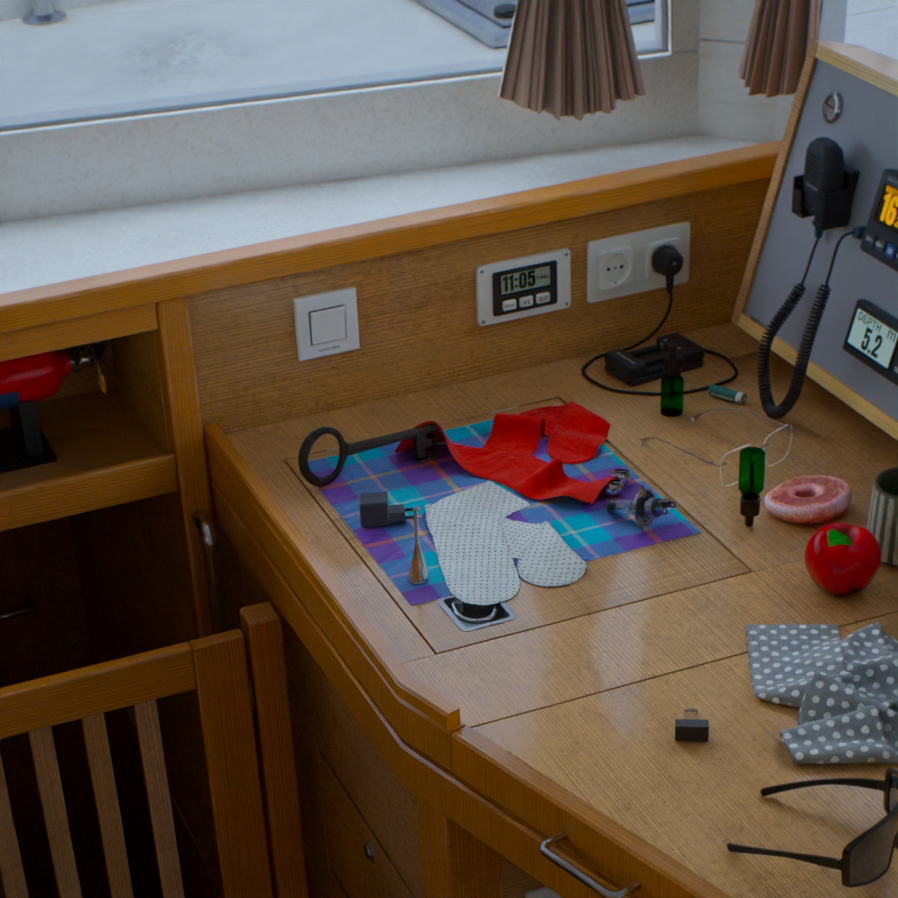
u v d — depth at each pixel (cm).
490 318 261.2
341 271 251.0
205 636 269.9
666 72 273.1
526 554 225.9
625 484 238.4
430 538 231.1
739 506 233.1
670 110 276.2
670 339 266.0
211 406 254.1
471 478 242.7
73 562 361.6
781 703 198.7
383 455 249.1
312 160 270.6
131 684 240.9
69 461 262.1
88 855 393.9
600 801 188.1
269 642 243.7
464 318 260.8
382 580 224.1
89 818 389.5
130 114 264.0
